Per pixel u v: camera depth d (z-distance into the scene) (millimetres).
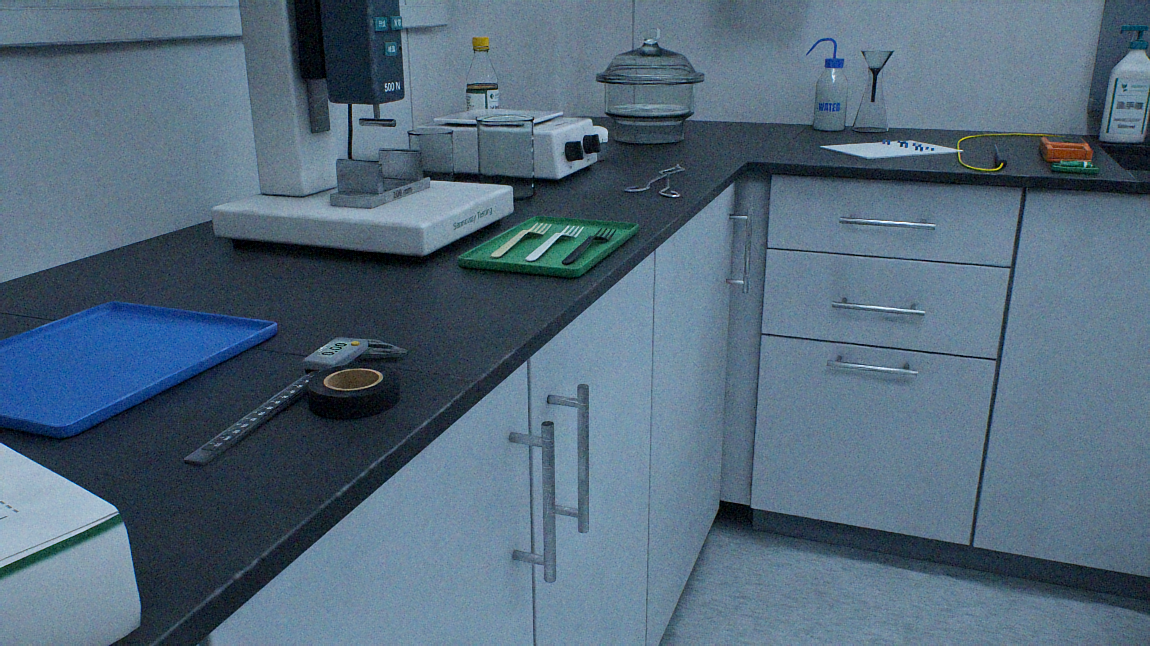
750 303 1925
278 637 573
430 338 852
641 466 1366
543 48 2389
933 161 1784
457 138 1605
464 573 821
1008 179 1650
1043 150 1821
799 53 2295
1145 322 1662
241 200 1204
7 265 1040
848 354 1866
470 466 809
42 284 1024
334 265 1092
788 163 1774
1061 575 1924
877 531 2035
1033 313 1722
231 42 1332
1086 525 1806
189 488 590
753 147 1967
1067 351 1722
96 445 648
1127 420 1722
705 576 1968
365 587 665
